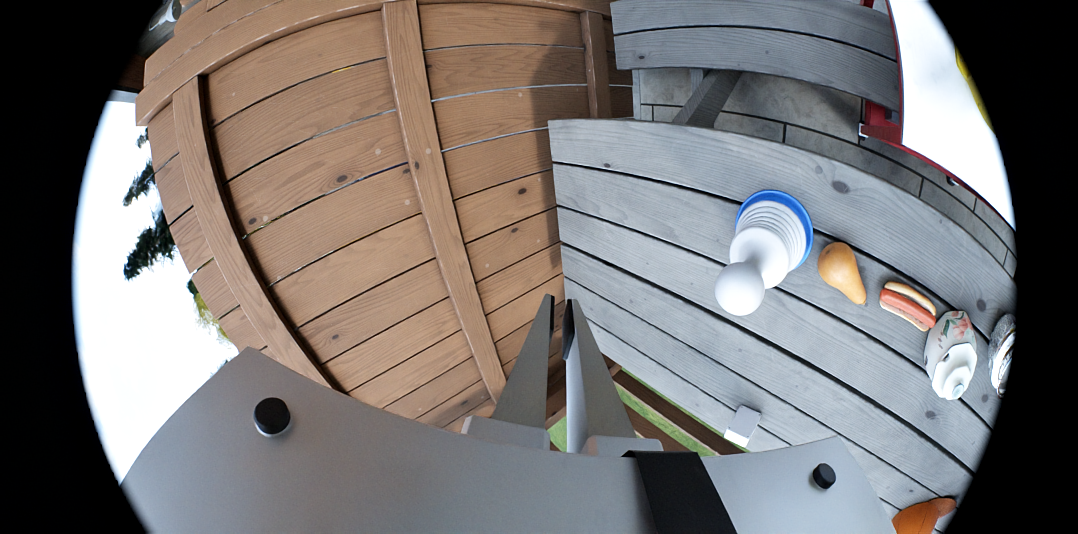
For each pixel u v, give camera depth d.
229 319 0.464
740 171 0.386
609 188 0.638
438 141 0.683
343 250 0.660
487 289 1.037
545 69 0.815
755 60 0.432
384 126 0.606
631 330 0.797
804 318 0.377
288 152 0.467
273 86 0.364
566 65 0.853
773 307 0.427
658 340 0.724
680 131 0.438
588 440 0.057
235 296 0.444
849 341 0.304
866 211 0.229
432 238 0.788
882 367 0.244
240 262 0.437
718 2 0.400
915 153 0.248
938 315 0.131
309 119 0.469
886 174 0.443
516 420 0.062
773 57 0.392
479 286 1.009
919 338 0.170
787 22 0.305
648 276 0.662
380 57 0.510
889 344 0.230
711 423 0.668
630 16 0.601
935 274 0.133
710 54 0.512
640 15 0.578
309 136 0.488
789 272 0.380
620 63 0.726
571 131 0.641
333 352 0.727
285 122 0.429
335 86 0.475
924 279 0.155
